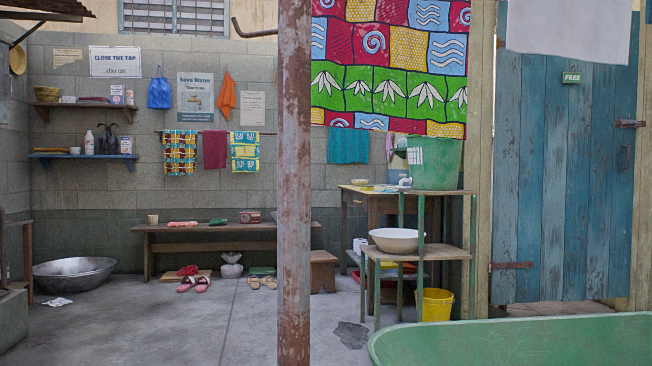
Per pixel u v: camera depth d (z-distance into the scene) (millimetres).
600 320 998
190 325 2394
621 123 2453
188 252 3564
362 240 3377
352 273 3376
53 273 3207
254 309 2661
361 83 787
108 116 3423
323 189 3715
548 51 841
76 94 3380
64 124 3376
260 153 3619
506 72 2335
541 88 2371
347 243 3769
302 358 583
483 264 2392
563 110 2397
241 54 3559
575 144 2418
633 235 2531
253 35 571
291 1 558
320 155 3698
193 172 3447
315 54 770
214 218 3585
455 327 944
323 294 2979
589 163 2437
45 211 3383
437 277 2617
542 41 839
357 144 3709
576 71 2375
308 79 574
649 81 2502
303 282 579
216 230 3285
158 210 3513
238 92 3569
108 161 3438
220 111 3554
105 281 3274
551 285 2434
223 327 2368
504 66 2332
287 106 565
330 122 785
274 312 2610
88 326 2369
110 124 3428
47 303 2726
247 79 3576
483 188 2372
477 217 2374
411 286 3175
